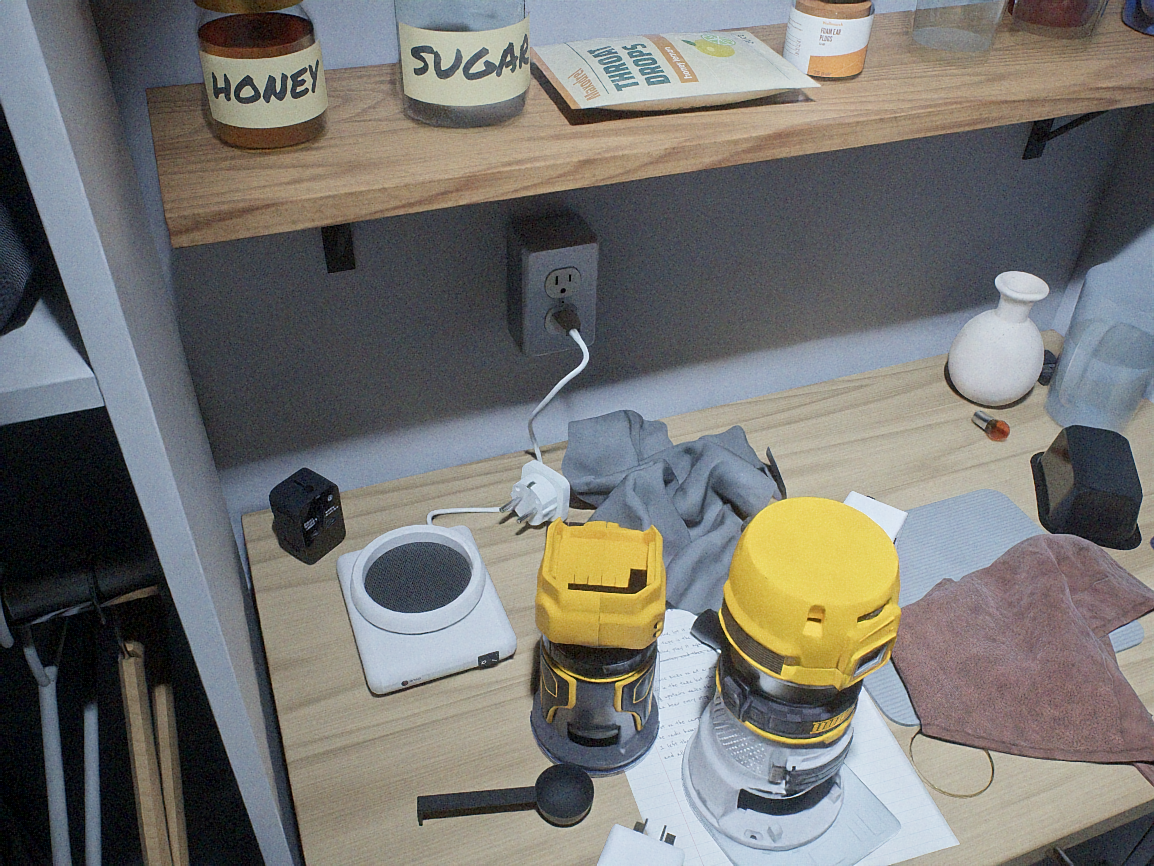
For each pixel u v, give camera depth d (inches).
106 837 47.26
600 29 31.94
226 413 35.49
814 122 27.27
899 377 45.78
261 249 32.23
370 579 33.54
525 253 33.65
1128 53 32.54
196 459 26.84
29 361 17.72
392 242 33.81
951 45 32.67
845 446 41.81
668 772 29.72
